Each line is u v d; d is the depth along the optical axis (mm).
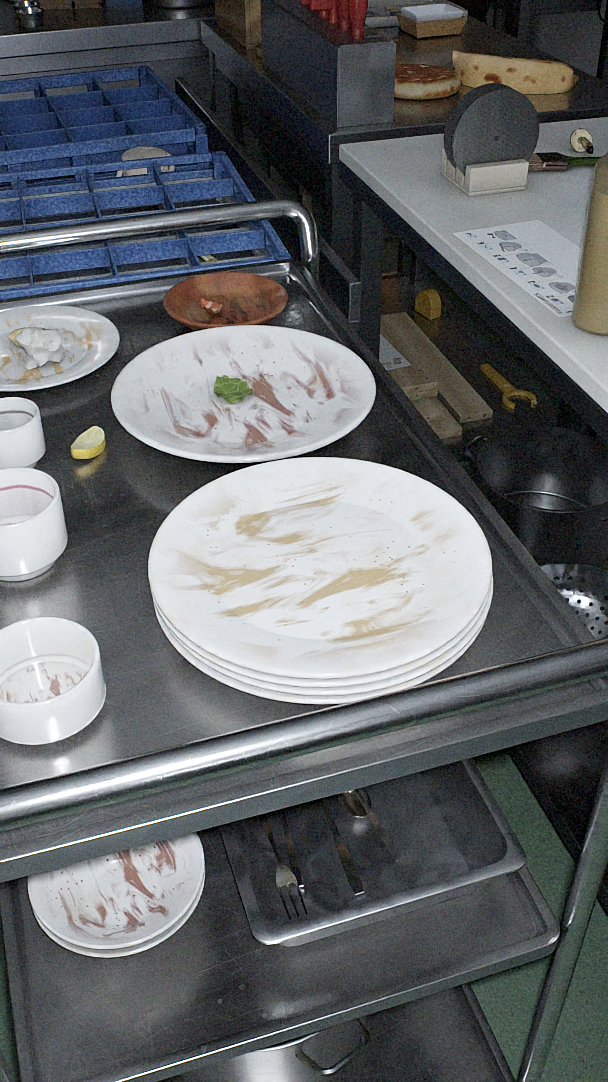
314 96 1779
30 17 2289
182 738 739
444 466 989
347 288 1523
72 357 1163
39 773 715
